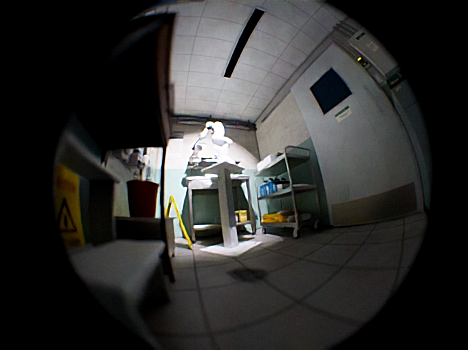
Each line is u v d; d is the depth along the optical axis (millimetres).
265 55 1337
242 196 2424
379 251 329
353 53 630
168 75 341
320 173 1441
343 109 1003
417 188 330
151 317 174
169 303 288
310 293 308
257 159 2775
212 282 510
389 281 121
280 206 1992
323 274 407
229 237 1171
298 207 1788
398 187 527
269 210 2486
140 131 462
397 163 535
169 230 751
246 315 261
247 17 734
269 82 1861
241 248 1106
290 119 1887
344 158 1081
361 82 698
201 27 804
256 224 2370
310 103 1421
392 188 588
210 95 2030
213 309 295
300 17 632
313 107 1388
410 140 382
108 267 107
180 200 2001
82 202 295
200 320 226
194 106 2217
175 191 2008
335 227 1153
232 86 1903
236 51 1228
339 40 688
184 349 87
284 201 2086
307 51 1175
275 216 1514
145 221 566
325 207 1356
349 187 1032
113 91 218
